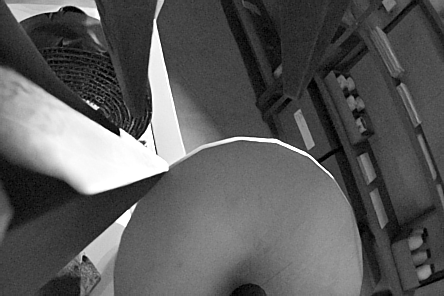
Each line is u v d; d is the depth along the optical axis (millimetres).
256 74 2209
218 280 70
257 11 2357
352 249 74
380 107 1681
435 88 1337
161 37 1743
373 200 1365
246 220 72
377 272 1523
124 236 69
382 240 1261
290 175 74
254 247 72
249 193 72
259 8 2424
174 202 70
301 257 73
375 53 1264
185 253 70
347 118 1485
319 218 74
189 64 1787
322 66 2082
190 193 71
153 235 69
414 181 1471
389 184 1629
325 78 1603
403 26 1491
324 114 1707
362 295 1361
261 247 72
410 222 1441
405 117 1142
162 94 322
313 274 73
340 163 1564
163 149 290
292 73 83
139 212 69
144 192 63
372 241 1675
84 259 186
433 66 1338
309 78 82
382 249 1237
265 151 73
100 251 204
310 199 74
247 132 1829
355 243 75
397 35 1535
